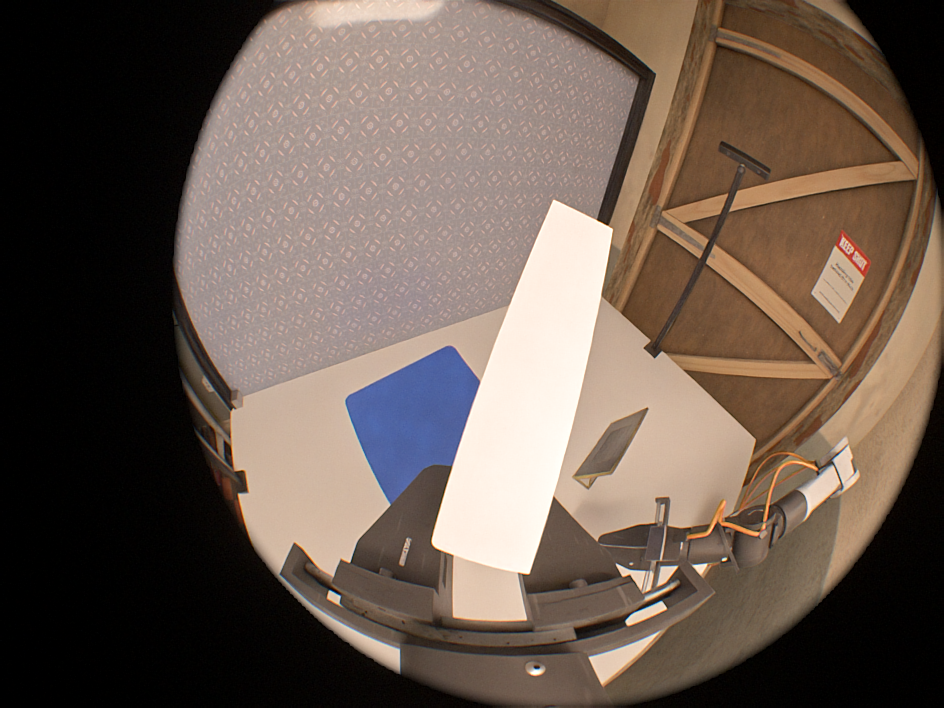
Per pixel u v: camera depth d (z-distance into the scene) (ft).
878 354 0.987
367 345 1.803
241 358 0.684
